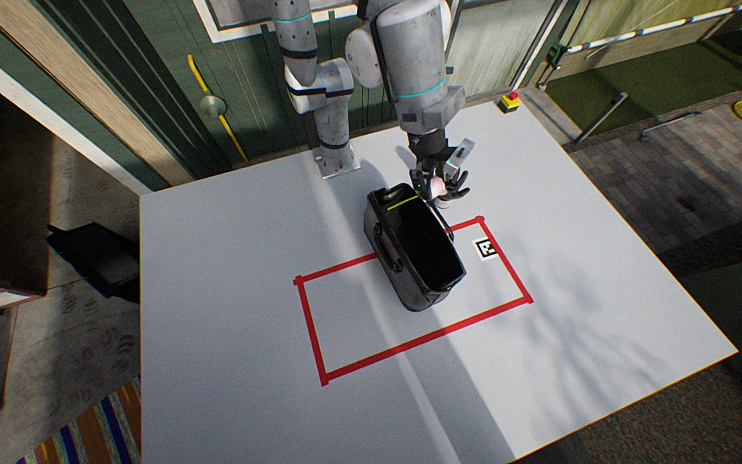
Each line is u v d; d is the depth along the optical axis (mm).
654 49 2951
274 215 1124
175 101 1532
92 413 1578
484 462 777
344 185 1186
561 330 929
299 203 1148
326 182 1193
